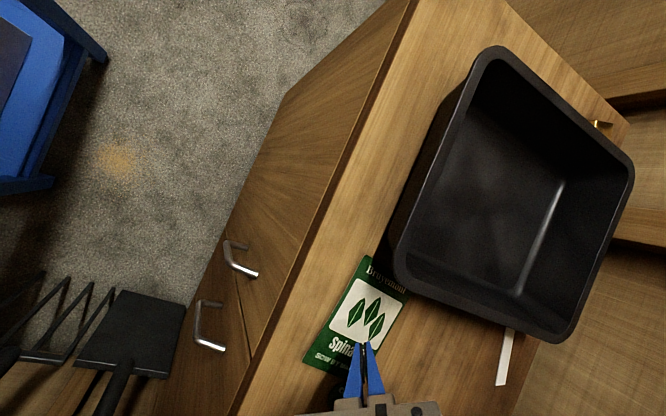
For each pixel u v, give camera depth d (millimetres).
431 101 305
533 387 438
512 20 330
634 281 392
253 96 948
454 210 327
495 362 386
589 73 556
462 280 330
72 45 665
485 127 329
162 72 854
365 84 331
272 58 955
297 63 984
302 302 281
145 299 888
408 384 339
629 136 460
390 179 299
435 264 323
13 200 777
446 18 300
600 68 543
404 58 289
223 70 909
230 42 907
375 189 294
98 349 674
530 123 316
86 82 798
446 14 299
